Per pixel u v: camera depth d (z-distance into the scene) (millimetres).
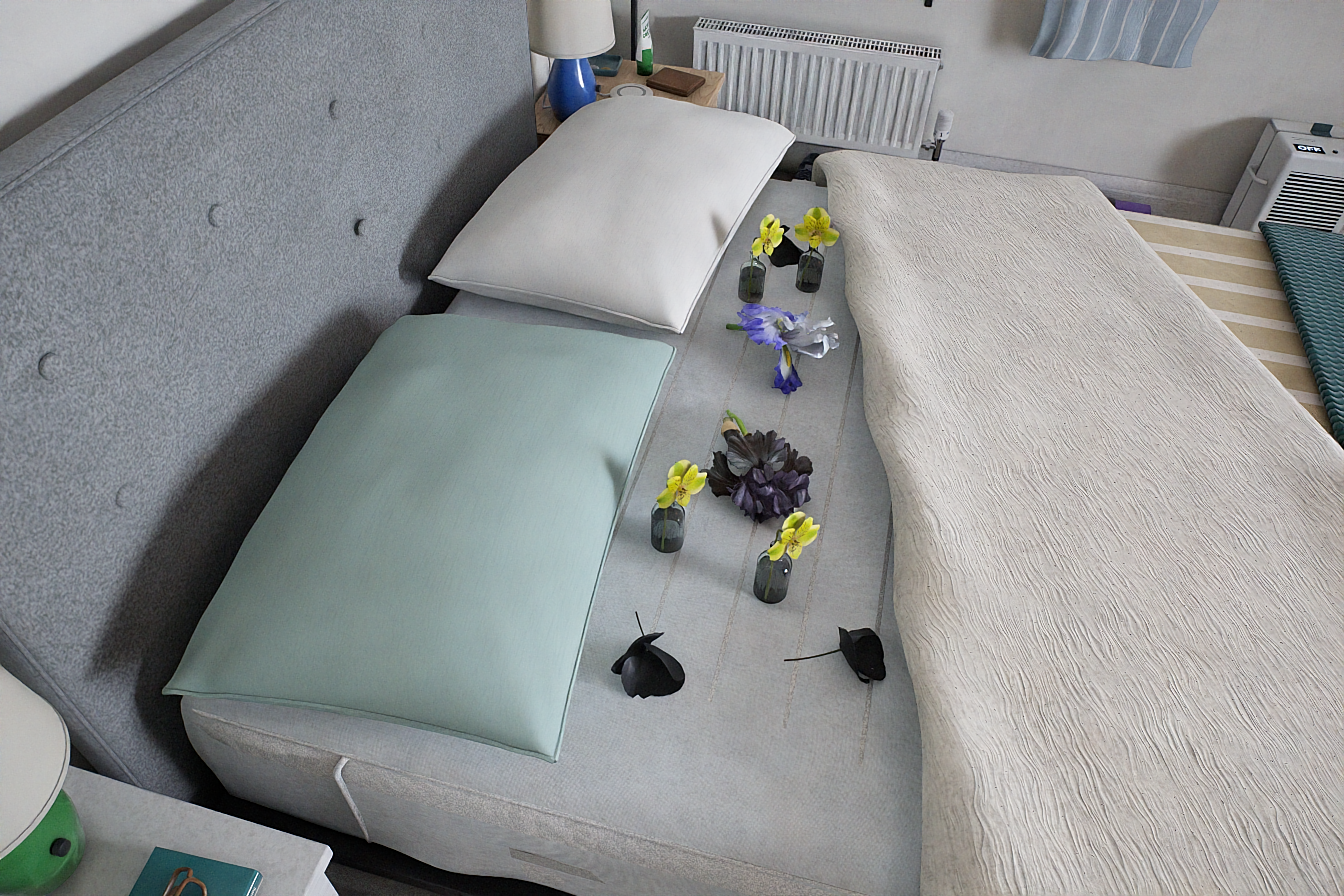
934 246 1570
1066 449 1241
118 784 991
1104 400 1311
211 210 1031
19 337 823
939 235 1596
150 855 940
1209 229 1696
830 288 1583
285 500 1032
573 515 1026
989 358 1369
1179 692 987
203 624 977
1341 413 1327
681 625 1106
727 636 1096
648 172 1496
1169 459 1232
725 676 1059
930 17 2622
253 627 946
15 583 874
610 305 1398
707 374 1421
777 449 1245
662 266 1393
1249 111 2571
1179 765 929
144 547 1039
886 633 1104
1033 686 990
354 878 1166
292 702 945
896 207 1650
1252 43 2452
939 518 1125
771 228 1446
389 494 1007
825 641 1095
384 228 1428
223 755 1065
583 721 1013
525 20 1793
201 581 1144
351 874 1169
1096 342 1402
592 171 1502
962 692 967
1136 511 1167
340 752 1008
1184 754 937
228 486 1164
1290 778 920
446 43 1487
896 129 2736
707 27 2756
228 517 1173
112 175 893
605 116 1661
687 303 1391
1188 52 2401
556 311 1533
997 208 1663
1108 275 1523
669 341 1473
